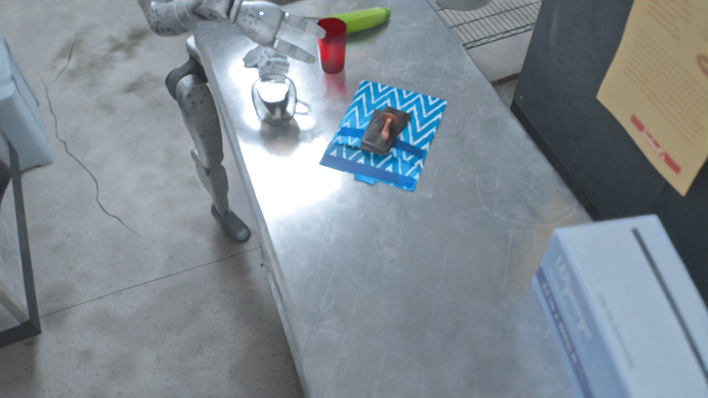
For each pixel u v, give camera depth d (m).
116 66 2.718
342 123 1.277
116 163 2.369
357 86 1.355
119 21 2.919
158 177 2.328
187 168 2.358
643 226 0.929
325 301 1.024
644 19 0.965
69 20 2.924
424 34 1.471
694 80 0.895
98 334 1.931
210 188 1.987
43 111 2.540
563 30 1.193
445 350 0.974
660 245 0.908
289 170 1.200
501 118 1.298
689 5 0.869
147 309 1.988
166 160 2.382
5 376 1.833
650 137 1.014
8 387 1.812
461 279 1.054
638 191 1.112
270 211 1.138
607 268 0.883
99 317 1.967
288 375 1.858
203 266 2.089
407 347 0.976
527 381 0.945
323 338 0.983
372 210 1.142
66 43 2.816
